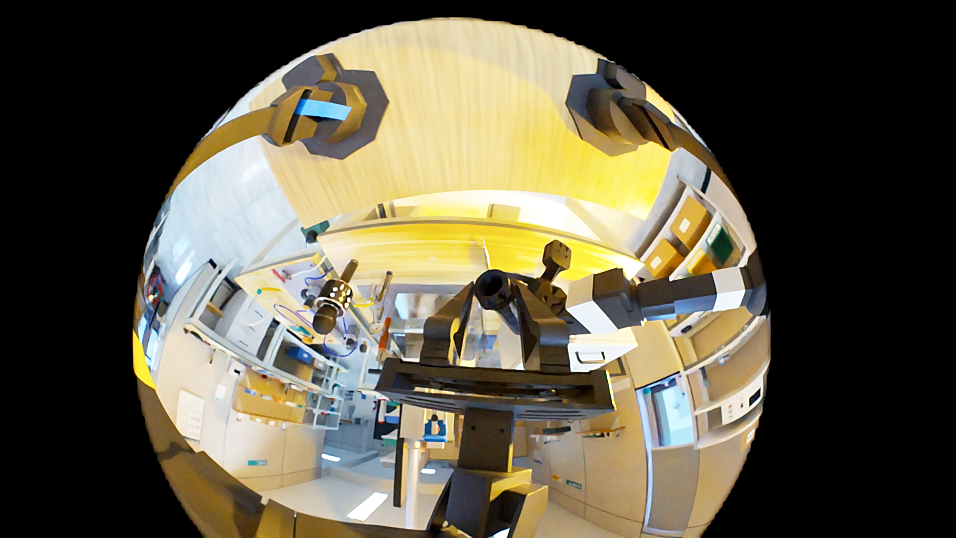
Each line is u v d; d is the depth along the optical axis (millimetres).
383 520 1733
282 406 2151
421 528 1665
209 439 664
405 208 774
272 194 626
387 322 677
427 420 551
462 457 77
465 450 79
